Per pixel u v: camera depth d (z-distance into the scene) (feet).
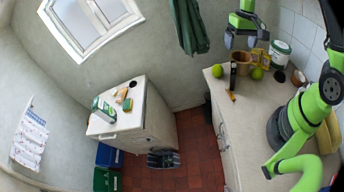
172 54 2.859
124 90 2.604
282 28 0.902
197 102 4.581
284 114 0.563
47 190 1.244
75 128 3.732
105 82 3.507
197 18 1.634
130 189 3.472
